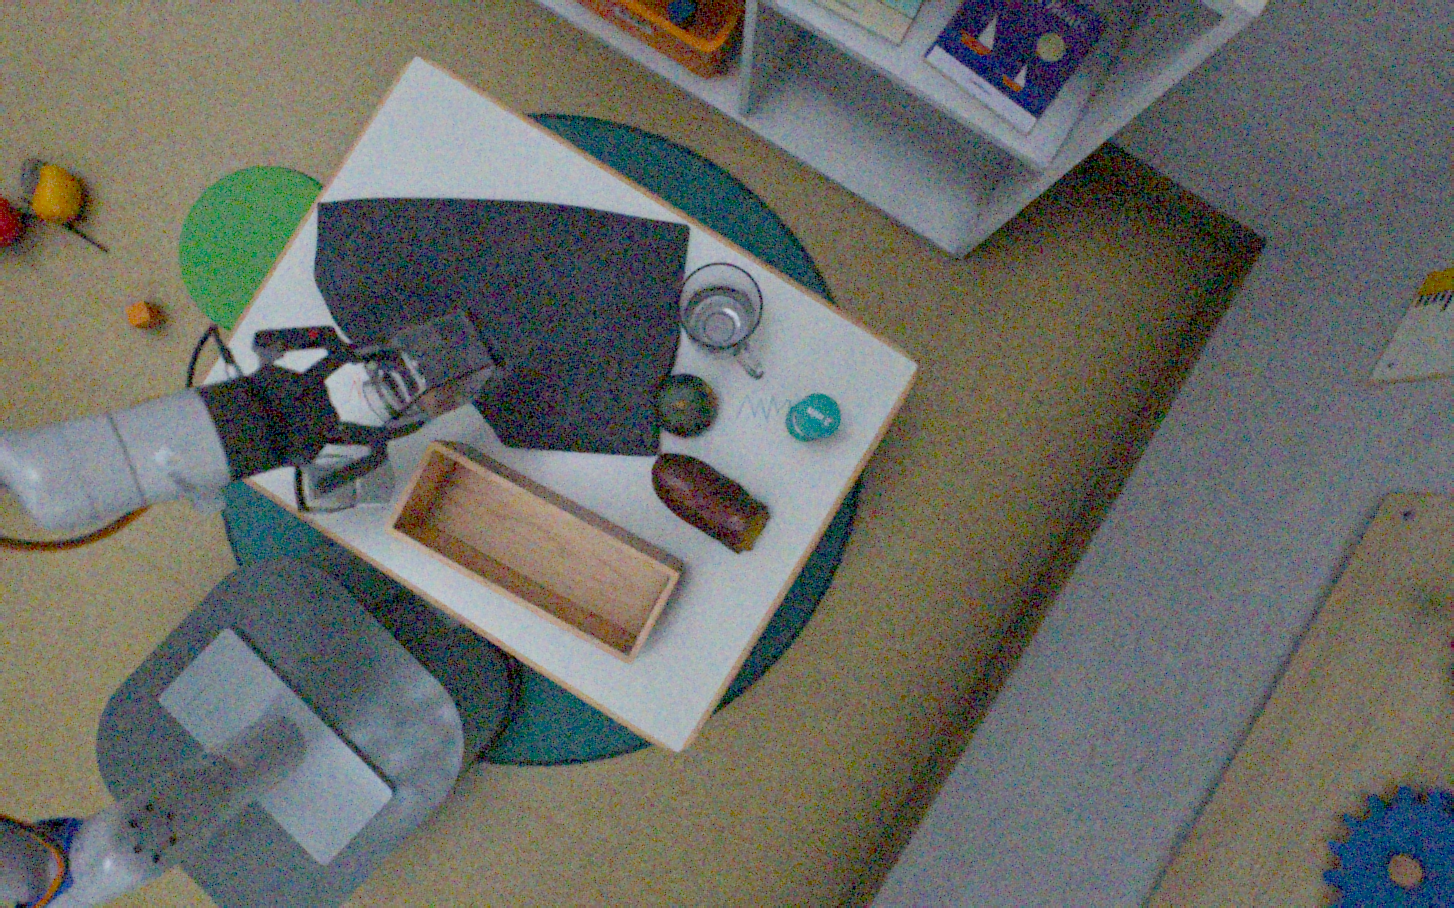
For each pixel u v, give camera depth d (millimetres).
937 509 1376
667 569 759
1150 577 1070
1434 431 767
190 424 493
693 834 1354
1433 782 566
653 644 851
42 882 708
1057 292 1392
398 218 863
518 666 1358
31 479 440
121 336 1383
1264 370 1097
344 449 857
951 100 997
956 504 1377
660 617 852
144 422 480
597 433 854
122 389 1379
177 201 1392
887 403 862
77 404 1378
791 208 1396
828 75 1387
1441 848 521
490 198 869
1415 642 643
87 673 1360
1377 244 1020
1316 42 920
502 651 1322
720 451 859
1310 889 606
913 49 999
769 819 1355
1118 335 1389
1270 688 775
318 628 1063
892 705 1363
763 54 1220
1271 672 785
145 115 1398
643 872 1351
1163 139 1224
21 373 1379
